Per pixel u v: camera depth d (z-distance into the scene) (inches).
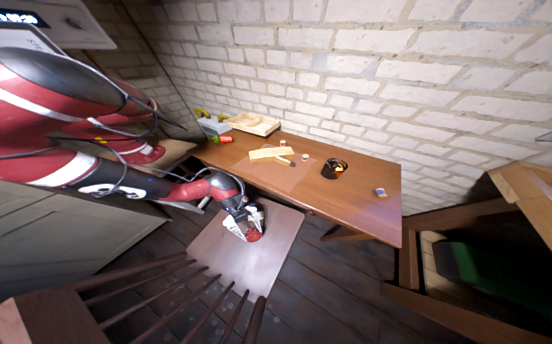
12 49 5.84
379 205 18.68
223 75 29.94
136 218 30.20
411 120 20.30
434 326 27.17
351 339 25.56
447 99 16.85
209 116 40.77
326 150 27.89
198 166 58.35
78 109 7.51
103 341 8.19
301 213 27.64
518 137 16.55
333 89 21.93
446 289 25.56
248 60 24.55
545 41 11.45
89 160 10.00
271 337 25.36
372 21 14.81
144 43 32.39
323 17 16.26
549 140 15.44
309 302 28.99
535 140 16.14
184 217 41.60
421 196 30.77
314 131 30.49
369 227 16.35
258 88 28.28
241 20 20.38
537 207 14.28
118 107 9.47
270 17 18.42
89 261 26.85
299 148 28.04
